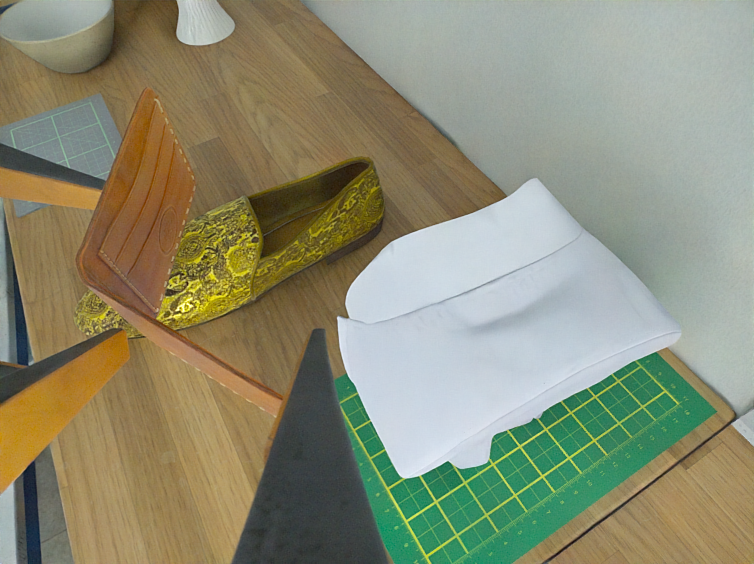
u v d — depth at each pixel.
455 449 0.244
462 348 0.251
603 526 0.338
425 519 0.343
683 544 0.330
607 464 0.359
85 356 0.125
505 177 0.516
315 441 0.082
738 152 0.295
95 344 0.132
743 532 0.333
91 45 0.647
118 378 0.416
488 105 0.487
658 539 0.333
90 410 0.401
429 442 0.251
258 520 0.063
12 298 0.634
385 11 0.577
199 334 0.438
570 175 0.430
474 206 0.513
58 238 0.510
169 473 0.370
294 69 0.670
